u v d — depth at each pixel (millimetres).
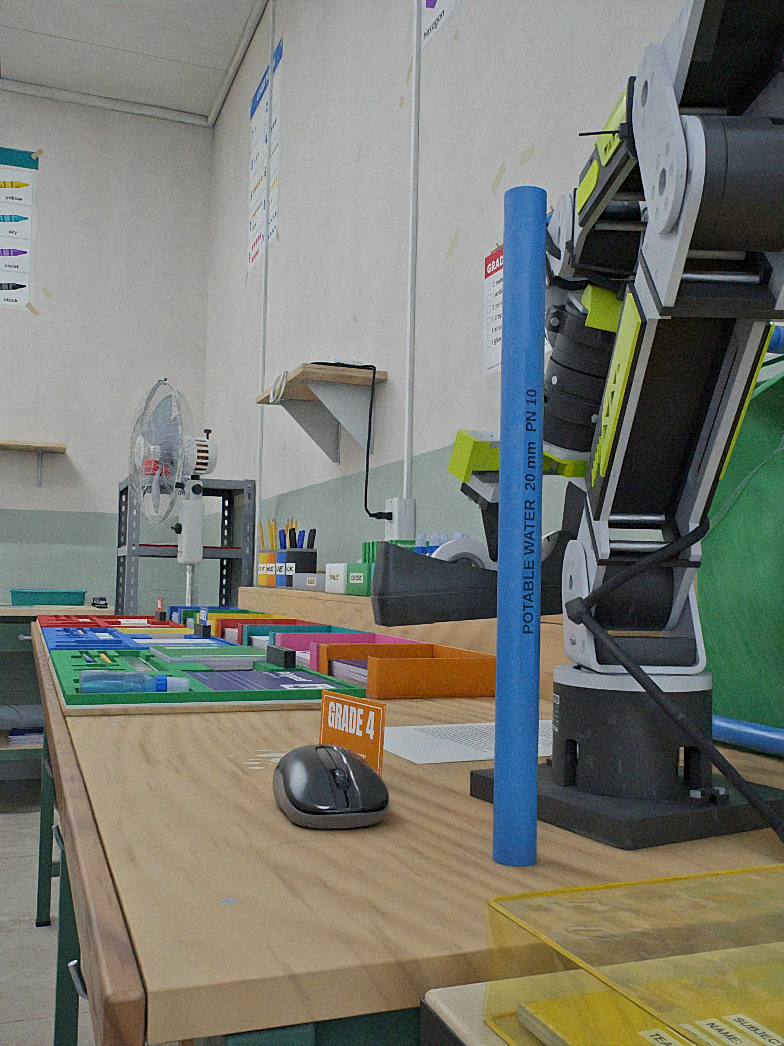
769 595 795
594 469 569
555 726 596
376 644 1344
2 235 4261
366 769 560
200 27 3828
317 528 2728
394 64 2278
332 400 2294
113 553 4377
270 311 3363
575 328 690
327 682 1103
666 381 543
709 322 518
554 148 1558
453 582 755
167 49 3995
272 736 834
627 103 503
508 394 486
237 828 531
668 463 583
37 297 4304
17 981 2153
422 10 2120
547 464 739
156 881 437
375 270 2349
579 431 717
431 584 752
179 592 4473
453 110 1944
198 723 897
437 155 2012
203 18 3765
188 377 4523
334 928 384
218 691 975
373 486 2304
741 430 861
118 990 323
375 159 2380
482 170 1807
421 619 751
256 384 3526
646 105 474
